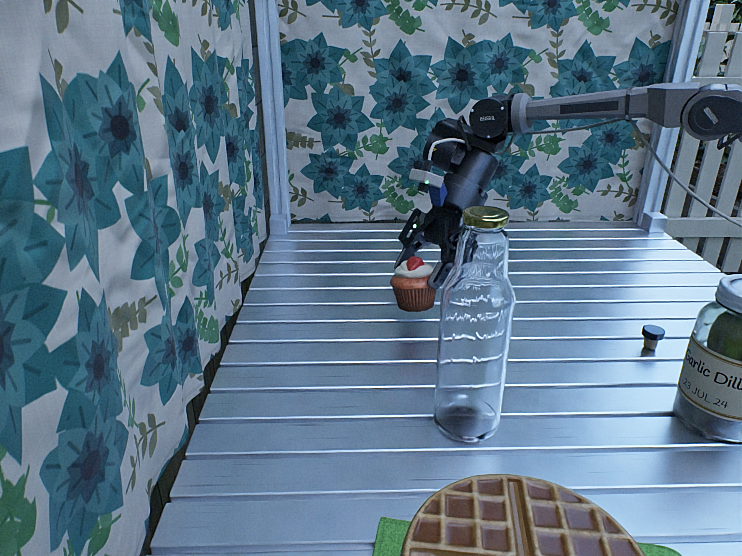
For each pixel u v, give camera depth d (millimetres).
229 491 554
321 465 587
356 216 1291
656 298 943
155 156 563
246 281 1240
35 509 329
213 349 772
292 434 631
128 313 494
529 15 1120
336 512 531
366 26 1123
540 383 721
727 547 498
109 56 442
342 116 1192
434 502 433
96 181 437
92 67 426
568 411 670
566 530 406
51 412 362
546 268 1055
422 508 425
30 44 331
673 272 1046
